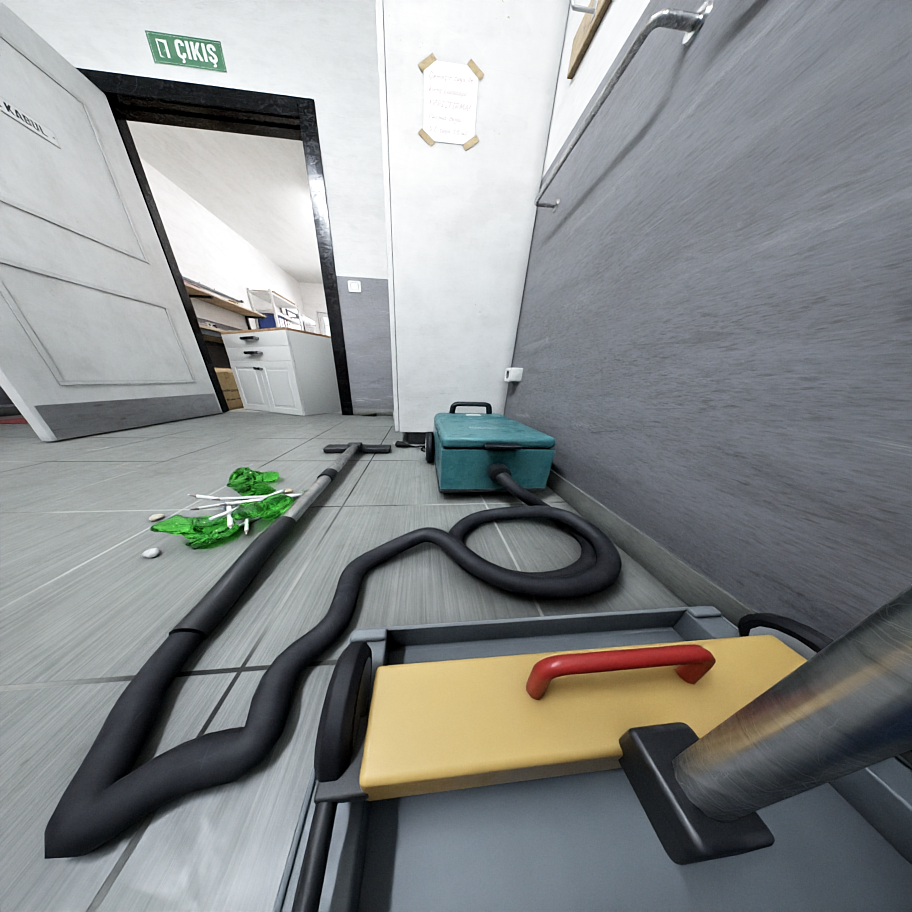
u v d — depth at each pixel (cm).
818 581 23.4
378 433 134.9
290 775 18.8
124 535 45.5
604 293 50.9
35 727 20.9
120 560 39.5
